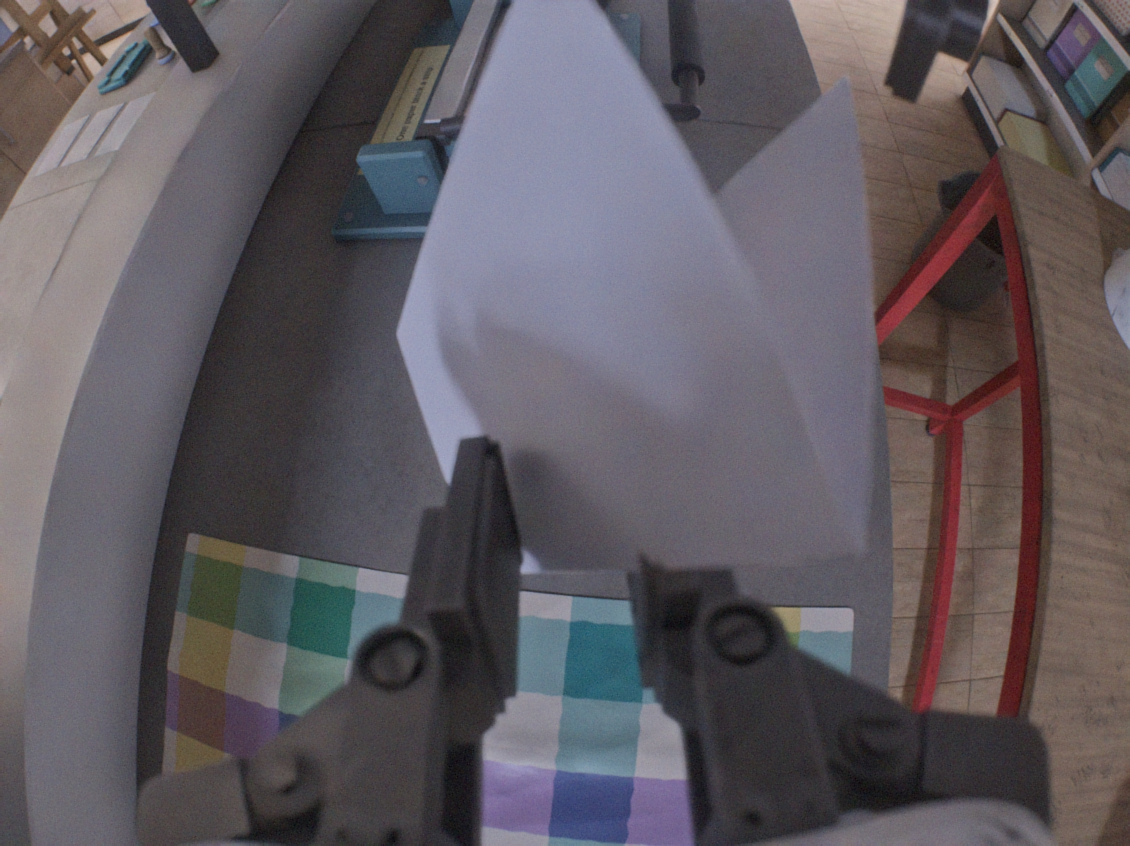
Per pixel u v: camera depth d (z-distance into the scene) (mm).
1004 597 1079
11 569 233
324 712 62
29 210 530
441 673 63
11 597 226
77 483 270
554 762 289
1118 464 356
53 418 265
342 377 384
